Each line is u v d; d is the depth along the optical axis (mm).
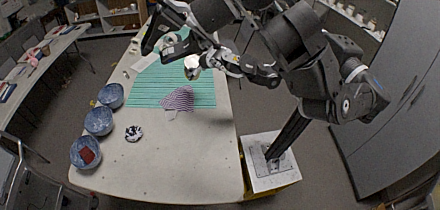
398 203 503
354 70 292
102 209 869
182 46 277
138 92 855
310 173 1148
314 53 180
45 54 1123
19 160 351
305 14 166
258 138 956
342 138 1208
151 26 226
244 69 498
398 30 589
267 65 594
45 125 1338
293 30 178
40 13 2524
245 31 1685
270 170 765
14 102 683
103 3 2622
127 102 797
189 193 494
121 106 776
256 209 969
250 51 2634
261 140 945
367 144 880
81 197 776
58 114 1491
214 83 931
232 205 1005
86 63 2294
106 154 573
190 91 874
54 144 1196
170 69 1013
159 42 1274
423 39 379
